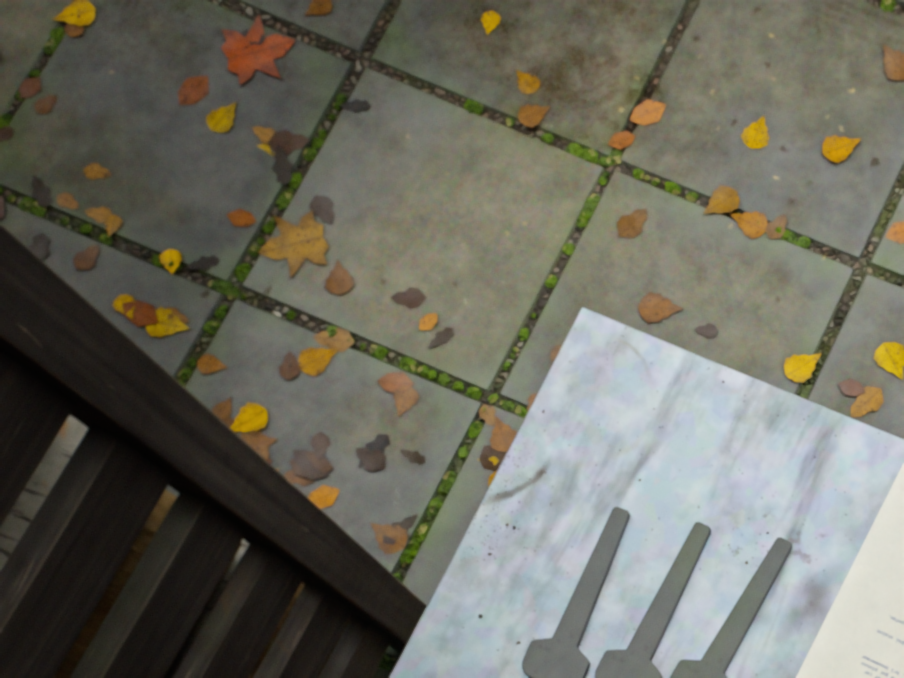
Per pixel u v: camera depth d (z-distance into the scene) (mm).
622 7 2101
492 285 2006
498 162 2048
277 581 1408
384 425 1960
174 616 1258
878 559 1048
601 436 1071
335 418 1963
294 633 1509
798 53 2085
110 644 1200
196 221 2028
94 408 1013
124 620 1205
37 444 1003
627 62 2082
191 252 2017
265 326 1993
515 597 1043
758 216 2026
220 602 1362
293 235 2022
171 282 2008
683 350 1086
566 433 1071
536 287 2006
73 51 2085
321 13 2098
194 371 1979
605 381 1080
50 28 2094
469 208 2033
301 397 1970
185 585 1253
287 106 2067
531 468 1065
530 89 2072
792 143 2054
